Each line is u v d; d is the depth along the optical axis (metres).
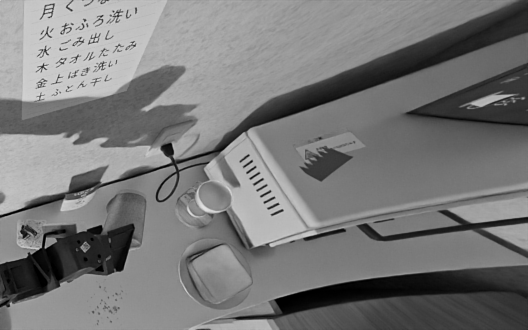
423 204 0.703
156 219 0.919
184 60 0.532
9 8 0.352
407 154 0.727
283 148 0.739
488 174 0.712
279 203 0.744
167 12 0.427
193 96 0.649
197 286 0.847
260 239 0.824
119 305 0.852
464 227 0.721
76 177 0.849
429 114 0.746
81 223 0.571
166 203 0.932
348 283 1.108
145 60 0.502
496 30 0.847
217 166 0.891
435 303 0.909
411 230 0.907
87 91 0.526
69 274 0.510
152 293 0.861
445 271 0.966
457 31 0.811
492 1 0.752
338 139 0.741
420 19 0.706
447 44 0.852
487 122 0.739
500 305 0.912
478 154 0.723
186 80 0.588
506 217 0.890
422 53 0.847
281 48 0.600
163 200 0.864
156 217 0.921
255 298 0.856
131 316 0.844
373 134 0.742
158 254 0.890
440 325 0.896
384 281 1.044
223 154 0.857
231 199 0.820
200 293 0.842
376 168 0.720
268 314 0.941
